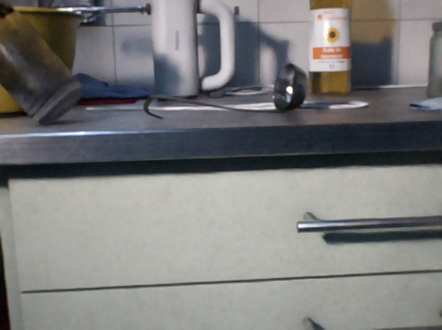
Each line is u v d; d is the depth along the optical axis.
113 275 0.587
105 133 0.518
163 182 0.572
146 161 0.566
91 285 0.588
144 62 1.118
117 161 0.564
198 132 0.524
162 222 0.580
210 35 1.117
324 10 0.940
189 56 0.909
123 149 0.522
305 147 0.534
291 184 0.582
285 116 0.612
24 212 0.567
